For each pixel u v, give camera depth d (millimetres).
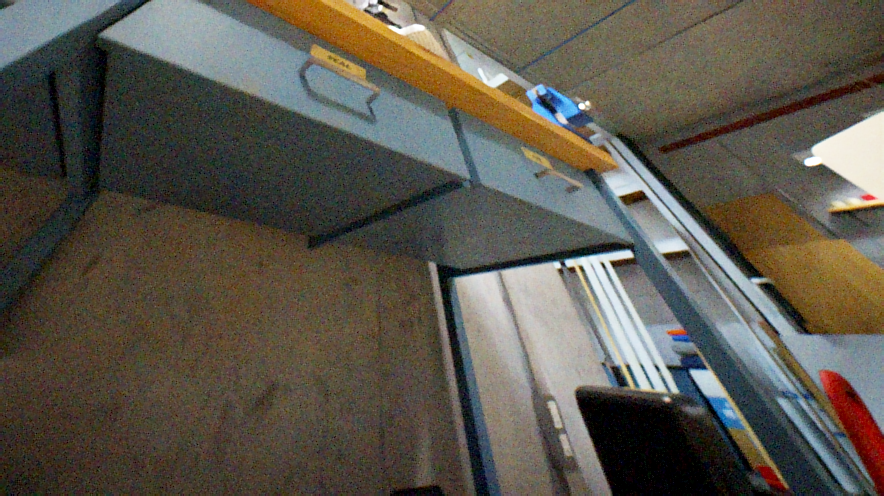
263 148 344
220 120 305
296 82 304
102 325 443
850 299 2515
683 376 2914
